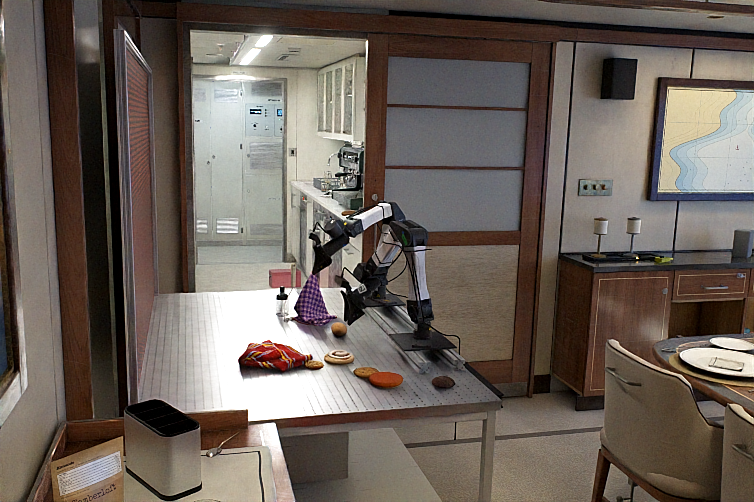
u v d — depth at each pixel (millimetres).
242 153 8860
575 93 3992
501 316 4087
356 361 2497
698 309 4454
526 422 3861
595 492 2744
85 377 1639
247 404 2096
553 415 3965
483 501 2237
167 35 3432
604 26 3970
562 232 4131
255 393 2182
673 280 3955
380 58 3647
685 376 2447
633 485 2511
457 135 3835
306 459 2685
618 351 2490
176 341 2671
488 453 2210
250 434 1600
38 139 1414
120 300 2535
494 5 3450
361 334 2818
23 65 1302
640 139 4142
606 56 3997
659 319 3972
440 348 2524
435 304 3976
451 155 3884
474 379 2354
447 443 3583
